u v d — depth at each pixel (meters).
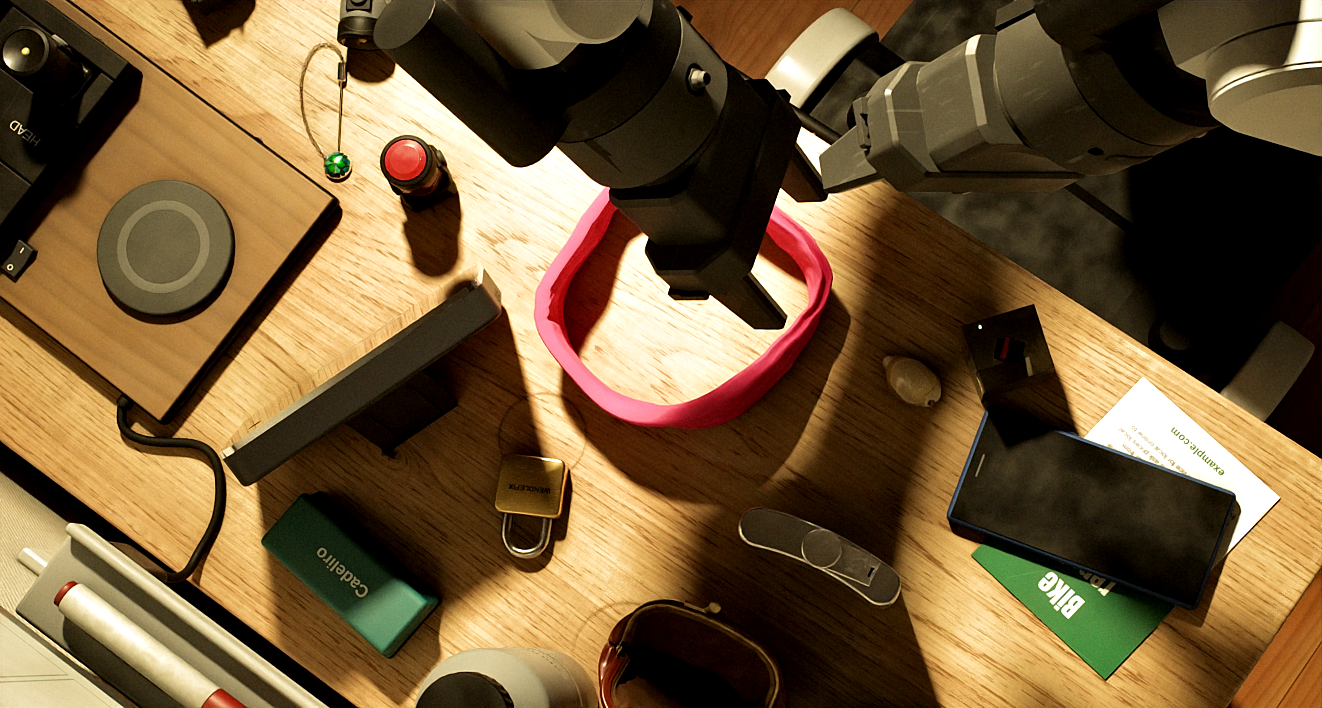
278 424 1.039
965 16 1.858
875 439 1.126
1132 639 1.090
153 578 0.878
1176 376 1.111
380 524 1.153
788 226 1.120
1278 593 1.085
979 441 1.107
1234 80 0.679
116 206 1.180
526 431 1.151
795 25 2.052
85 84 1.177
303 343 1.176
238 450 1.040
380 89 1.196
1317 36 0.664
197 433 1.175
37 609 0.880
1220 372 1.818
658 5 0.865
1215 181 1.804
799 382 1.136
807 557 1.015
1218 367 1.736
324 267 1.182
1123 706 1.086
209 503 1.168
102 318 1.177
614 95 0.857
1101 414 1.112
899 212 1.145
